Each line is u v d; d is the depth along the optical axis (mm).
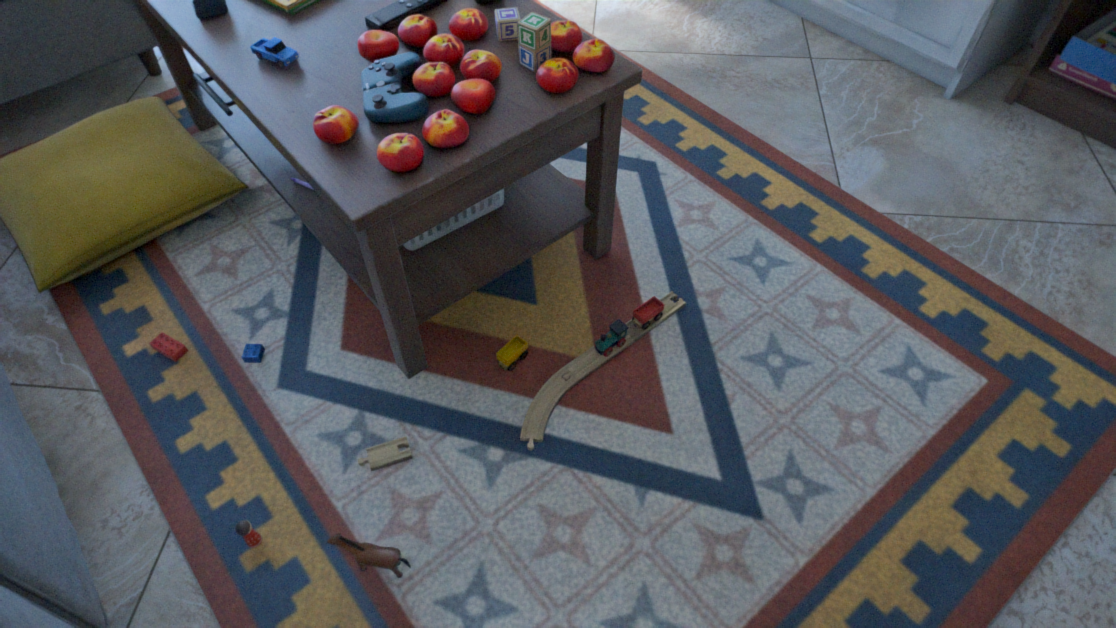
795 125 1835
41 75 1789
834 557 1148
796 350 1397
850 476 1233
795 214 1628
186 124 1871
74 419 1335
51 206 1489
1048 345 1394
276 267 1555
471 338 1428
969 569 1133
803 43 2065
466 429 1301
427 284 1347
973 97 1892
